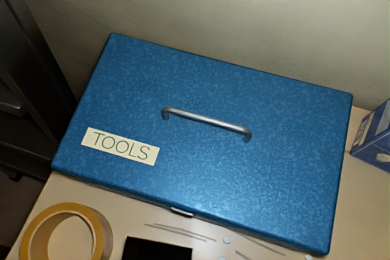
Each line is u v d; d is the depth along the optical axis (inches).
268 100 15.68
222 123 13.89
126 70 16.34
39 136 30.45
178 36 20.64
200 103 15.67
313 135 15.05
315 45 16.99
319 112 15.43
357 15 14.35
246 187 14.27
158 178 14.46
